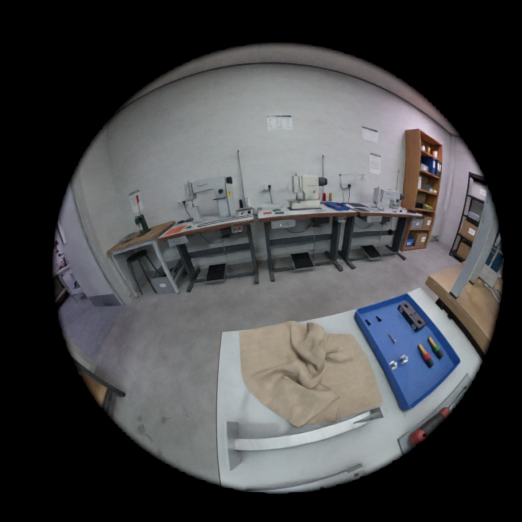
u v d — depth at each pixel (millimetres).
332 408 180
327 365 257
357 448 111
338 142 1416
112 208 1220
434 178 1535
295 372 235
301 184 1379
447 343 192
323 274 1814
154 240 1266
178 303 1530
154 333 1161
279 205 1728
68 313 1107
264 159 1477
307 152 1477
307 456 116
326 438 130
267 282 1767
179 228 1385
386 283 1557
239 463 102
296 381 232
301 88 979
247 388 230
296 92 1014
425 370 183
